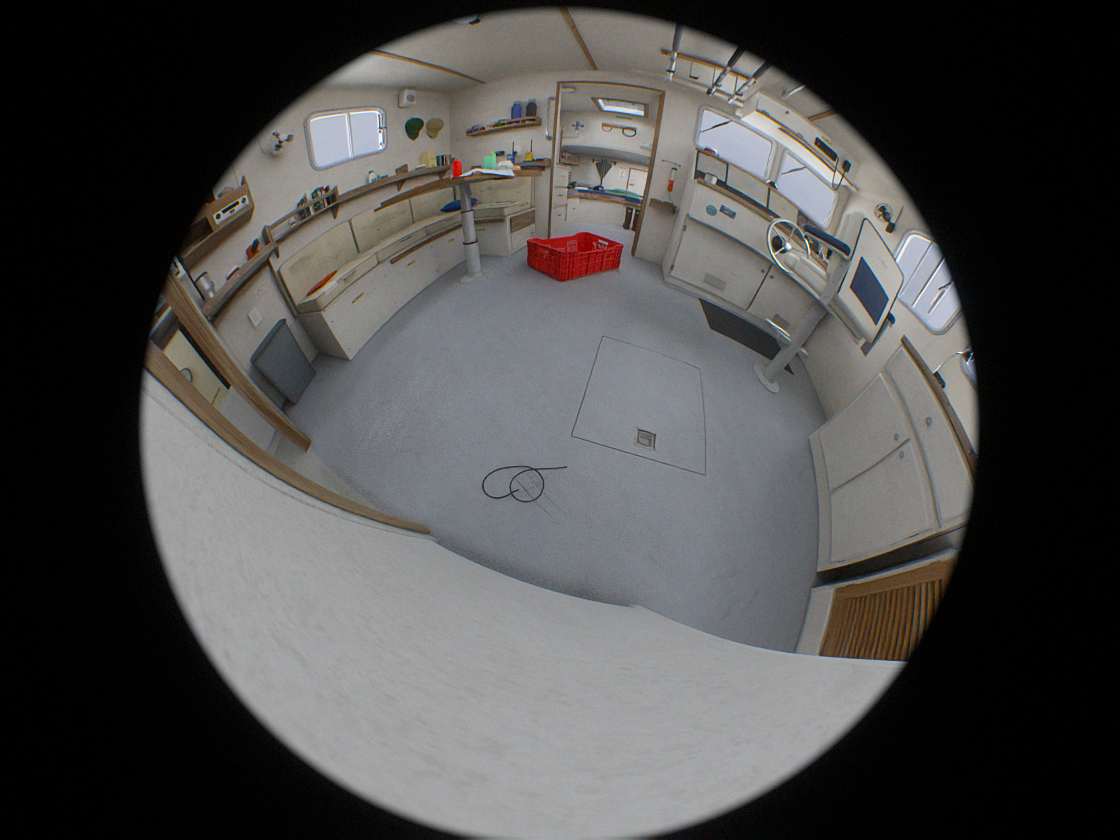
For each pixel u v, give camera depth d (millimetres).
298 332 722
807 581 429
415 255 1029
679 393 875
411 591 158
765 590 465
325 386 815
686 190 878
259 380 487
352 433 699
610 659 140
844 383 718
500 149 925
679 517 629
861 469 350
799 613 353
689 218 957
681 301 1313
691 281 1361
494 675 81
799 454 761
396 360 899
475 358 907
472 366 884
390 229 997
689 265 1259
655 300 1264
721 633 412
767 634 355
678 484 683
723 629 419
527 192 1310
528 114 522
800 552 513
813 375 1102
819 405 988
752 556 544
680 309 1247
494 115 530
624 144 1183
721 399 882
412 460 673
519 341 968
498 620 186
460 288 1233
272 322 467
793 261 475
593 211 2337
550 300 1157
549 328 1024
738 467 719
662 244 1507
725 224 813
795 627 319
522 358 915
